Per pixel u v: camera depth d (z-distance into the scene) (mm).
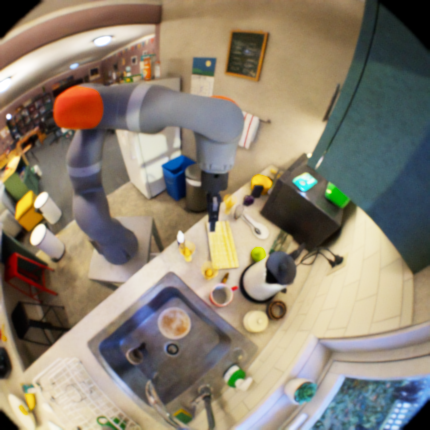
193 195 1722
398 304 121
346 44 223
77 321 1053
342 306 297
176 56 948
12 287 655
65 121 214
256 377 350
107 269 760
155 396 169
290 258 479
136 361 487
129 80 965
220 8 397
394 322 107
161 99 257
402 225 125
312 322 375
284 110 817
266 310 569
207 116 264
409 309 88
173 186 1816
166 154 1701
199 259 683
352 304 263
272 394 211
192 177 1528
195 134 337
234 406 265
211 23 544
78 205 462
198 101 252
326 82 498
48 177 2166
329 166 192
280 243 764
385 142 101
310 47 387
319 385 200
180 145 1833
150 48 1968
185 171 1733
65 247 1471
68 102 186
